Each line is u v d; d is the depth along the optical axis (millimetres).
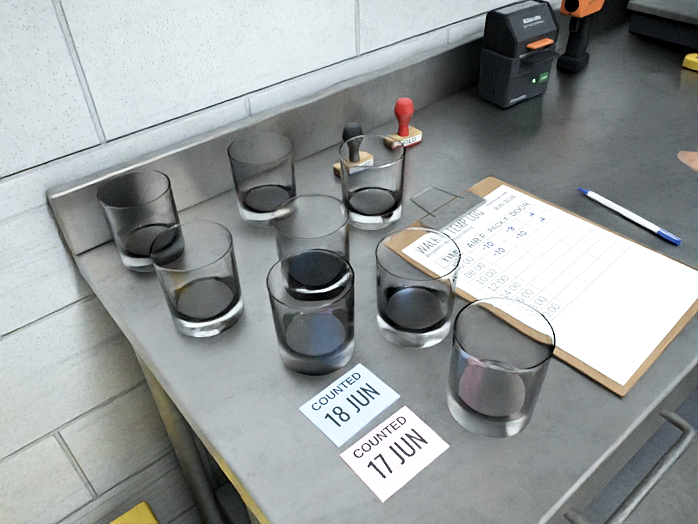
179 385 565
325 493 475
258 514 484
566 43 1206
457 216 744
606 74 1098
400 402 541
